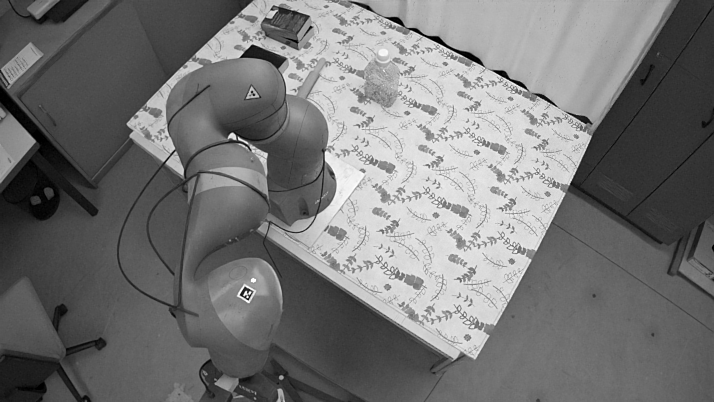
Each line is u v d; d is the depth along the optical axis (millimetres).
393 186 1641
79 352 2117
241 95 826
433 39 2107
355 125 1744
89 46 1958
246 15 1992
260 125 966
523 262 1525
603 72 1536
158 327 2188
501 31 1667
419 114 1765
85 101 2120
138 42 2221
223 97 823
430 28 1894
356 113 1767
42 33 1840
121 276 2293
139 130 1745
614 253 2341
